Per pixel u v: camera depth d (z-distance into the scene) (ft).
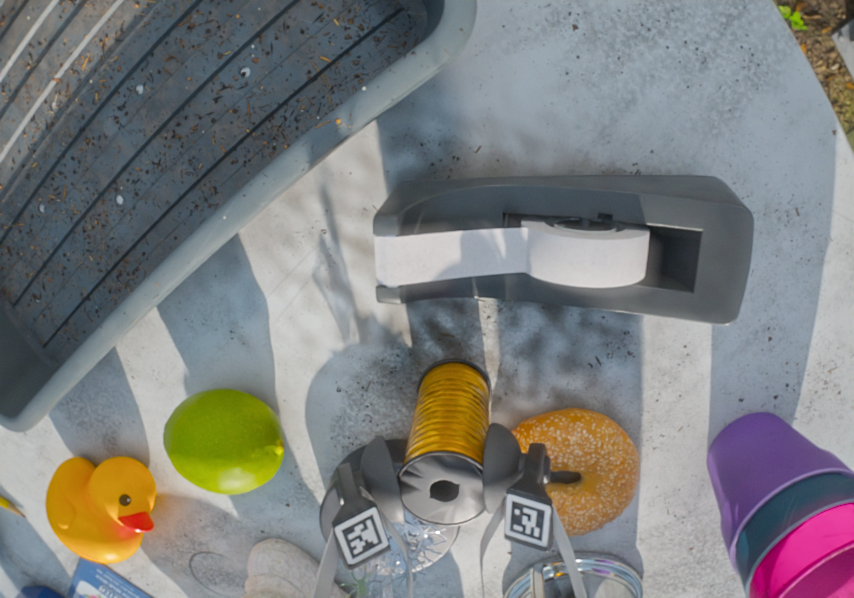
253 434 0.886
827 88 2.732
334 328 0.945
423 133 0.812
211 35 0.776
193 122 0.831
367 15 0.742
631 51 0.734
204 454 0.850
